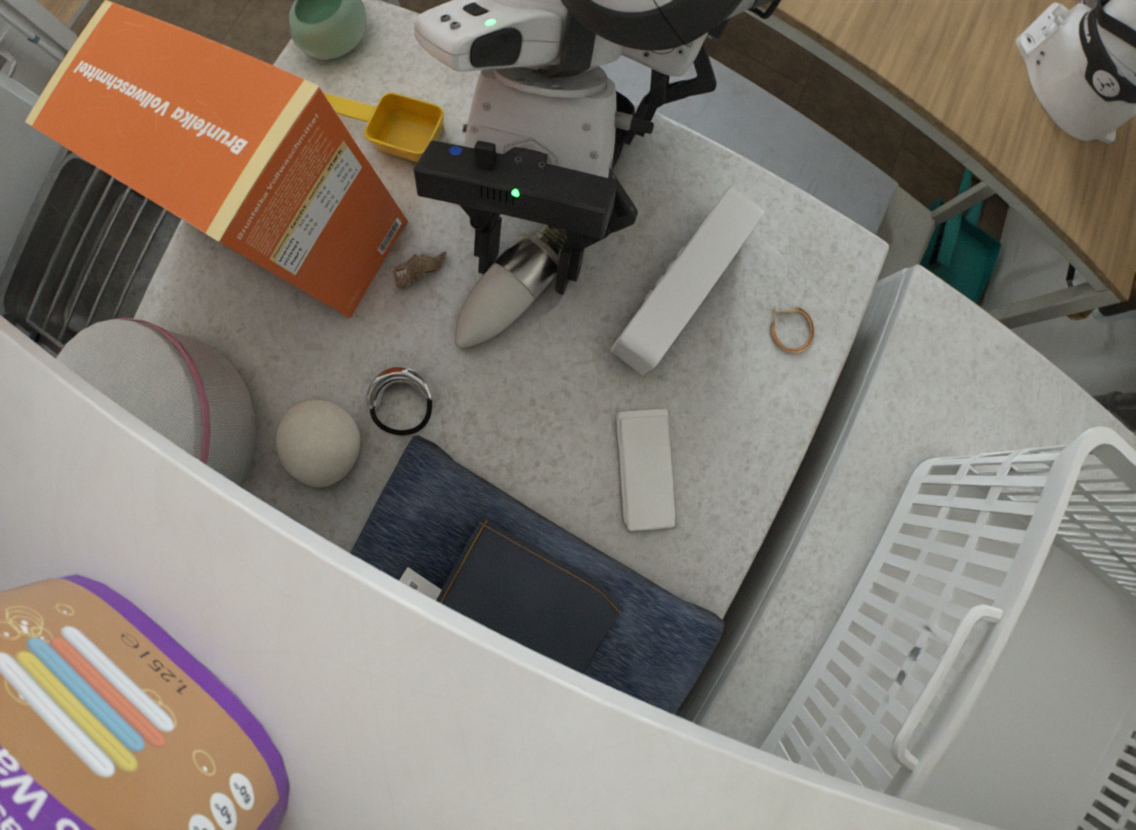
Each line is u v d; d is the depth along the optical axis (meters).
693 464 0.564
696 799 0.201
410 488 0.522
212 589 0.205
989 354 0.566
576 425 0.566
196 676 0.193
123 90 0.324
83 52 0.325
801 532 0.571
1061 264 1.232
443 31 0.355
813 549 0.561
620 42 0.286
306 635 0.204
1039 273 1.321
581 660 0.512
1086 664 0.552
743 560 0.561
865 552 0.561
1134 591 0.514
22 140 0.848
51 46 1.534
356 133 0.576
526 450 0.565
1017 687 0.552
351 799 0.202
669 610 0.526
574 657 0.508
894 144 1.586
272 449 0.566
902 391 0.565
